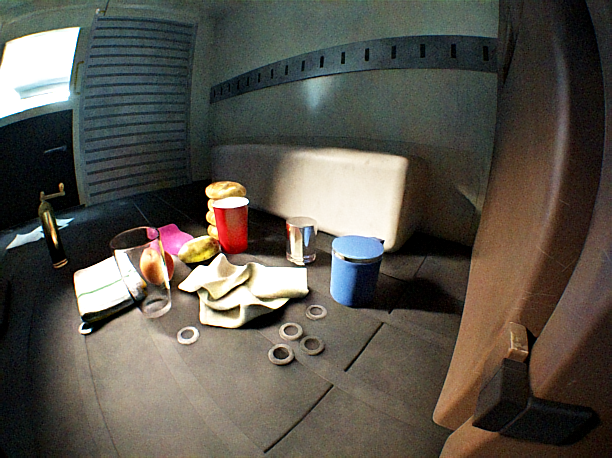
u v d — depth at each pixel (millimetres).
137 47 777
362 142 801
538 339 87
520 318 108
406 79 621
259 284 384
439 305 375
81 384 134
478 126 534
